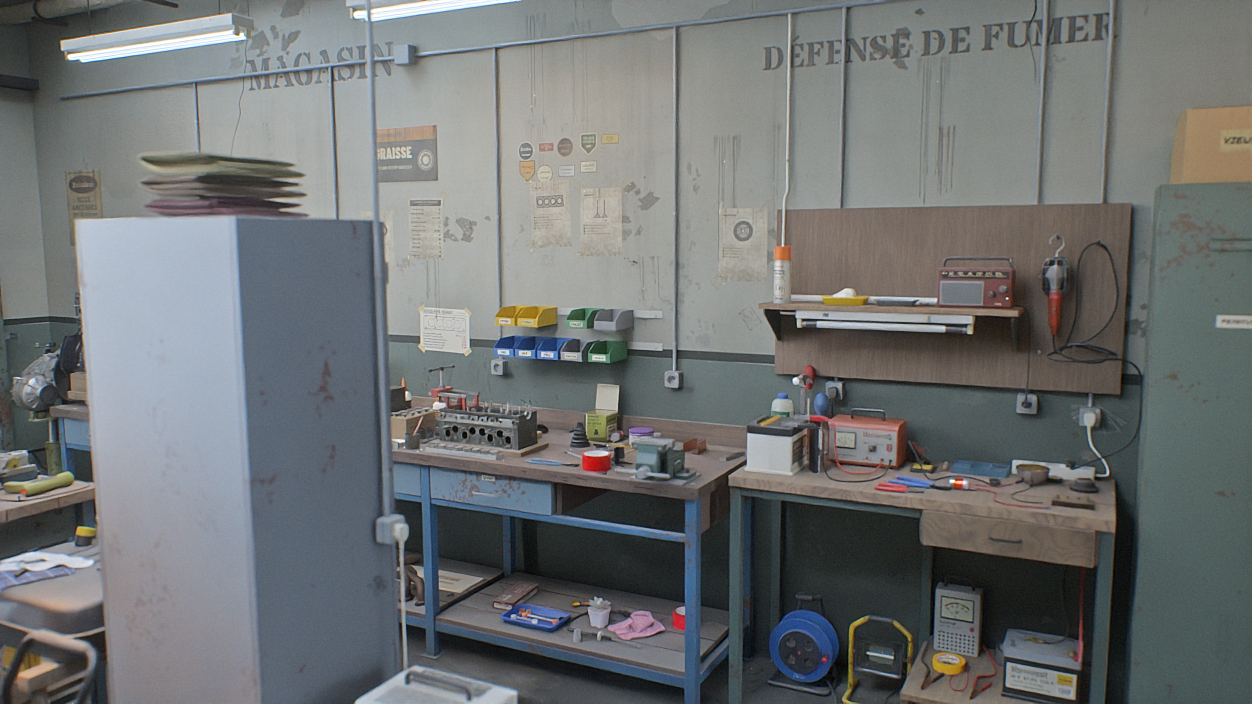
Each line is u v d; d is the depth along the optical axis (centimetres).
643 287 407.1
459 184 445.4
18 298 585.1
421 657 396.0
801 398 360.5
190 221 219.8
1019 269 334.2
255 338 219.6
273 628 228.9
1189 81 308.2
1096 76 320.2
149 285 228.9
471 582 431.3
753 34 372.8
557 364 431.4
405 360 472.1
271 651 228.7
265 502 224.7
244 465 220.5
